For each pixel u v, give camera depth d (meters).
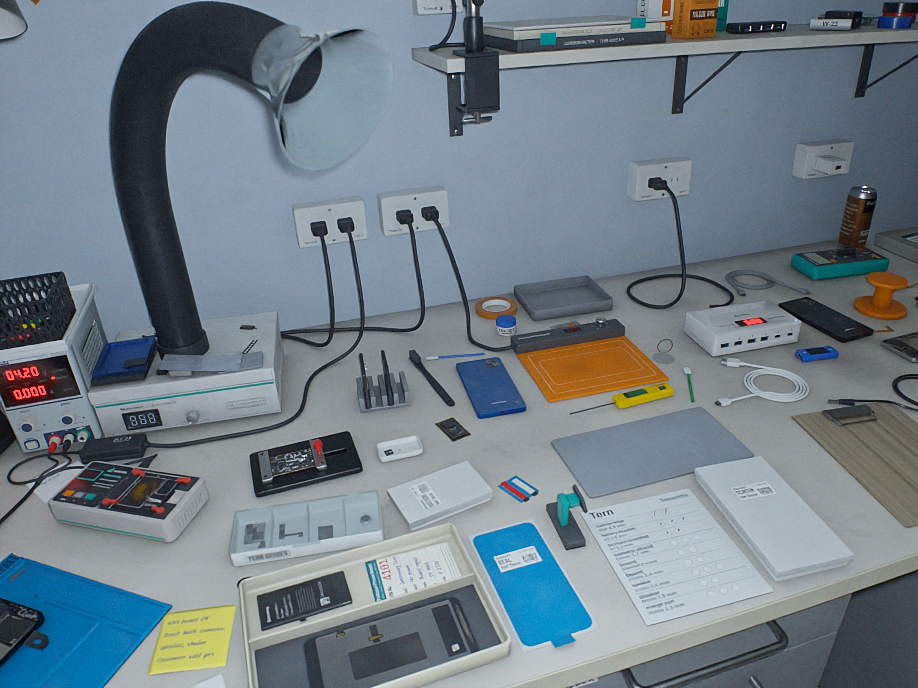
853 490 0.815
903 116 1.457
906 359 1.076
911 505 0.782
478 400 1.015
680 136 1.323
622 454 0.895
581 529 0.783
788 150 1.411
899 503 0.787
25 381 0.908
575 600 0.693
